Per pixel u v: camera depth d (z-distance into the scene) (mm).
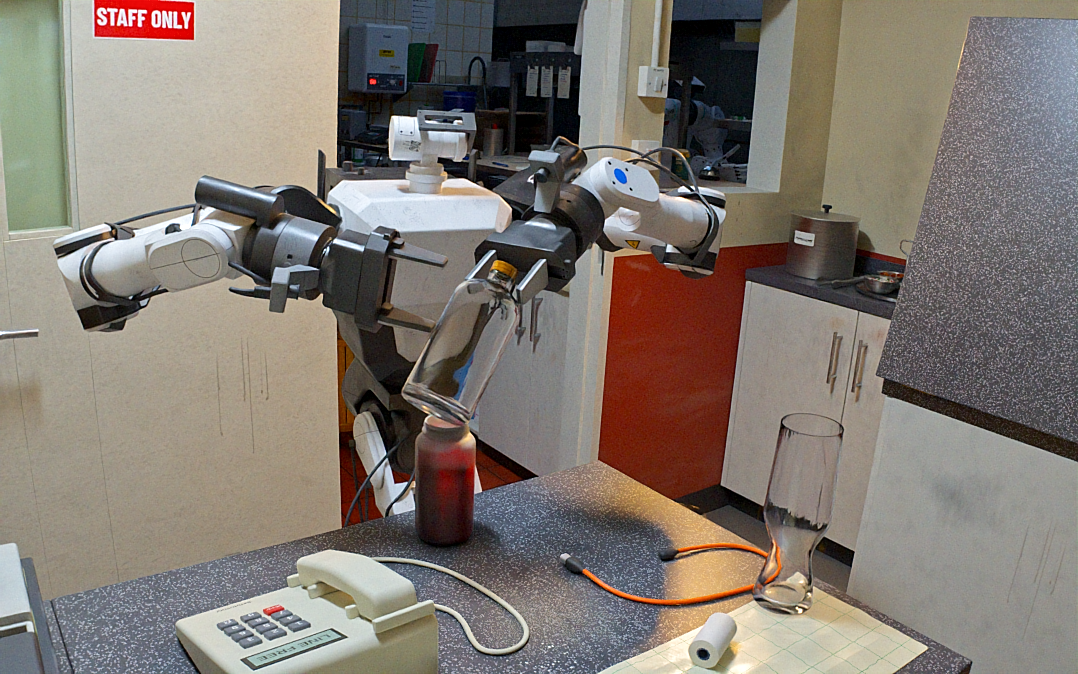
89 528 1642
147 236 970
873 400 2570
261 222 923
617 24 2333
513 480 3312
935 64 2649
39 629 655
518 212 1393
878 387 2551
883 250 2906
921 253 1720
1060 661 1531
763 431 2937
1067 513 1501
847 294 2604
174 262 927
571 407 2720
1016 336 1550
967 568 1681
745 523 3064
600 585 968
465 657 832
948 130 1697
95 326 1054
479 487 1436
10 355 1462
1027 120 1569
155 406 1694
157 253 925
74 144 1464
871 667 838
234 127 1678
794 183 2959
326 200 1451
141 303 1112
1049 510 1529
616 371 2652
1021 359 1537
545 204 1029
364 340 1319
